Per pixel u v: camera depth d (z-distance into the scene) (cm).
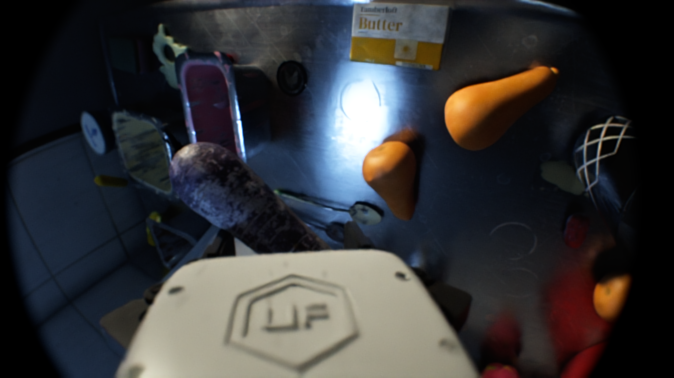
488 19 26.2
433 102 32.6
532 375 43.8
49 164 54.8
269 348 6.9
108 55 56.3
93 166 64.6
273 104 42.9
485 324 43.6
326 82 37.5
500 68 27.8
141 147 55.1
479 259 39.0
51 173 55.6
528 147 29.9
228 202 16.1
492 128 25.5
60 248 60.9
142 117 43.5
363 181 41.9
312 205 48.8
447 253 41.0
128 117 50.0
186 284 9.7
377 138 37.9
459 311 11.4
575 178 28.7
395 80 33.4
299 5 34.2
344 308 8.5
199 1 39.7
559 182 29.8
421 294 9.4
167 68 48.4
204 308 8.4
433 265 43.1
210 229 54.3
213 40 42.4
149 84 54.1
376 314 8.3
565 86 25.5
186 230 57.9
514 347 43.0
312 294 9.3
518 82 24.8
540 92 24.4
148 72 52.6
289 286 9.7
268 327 7.6
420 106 33.5
